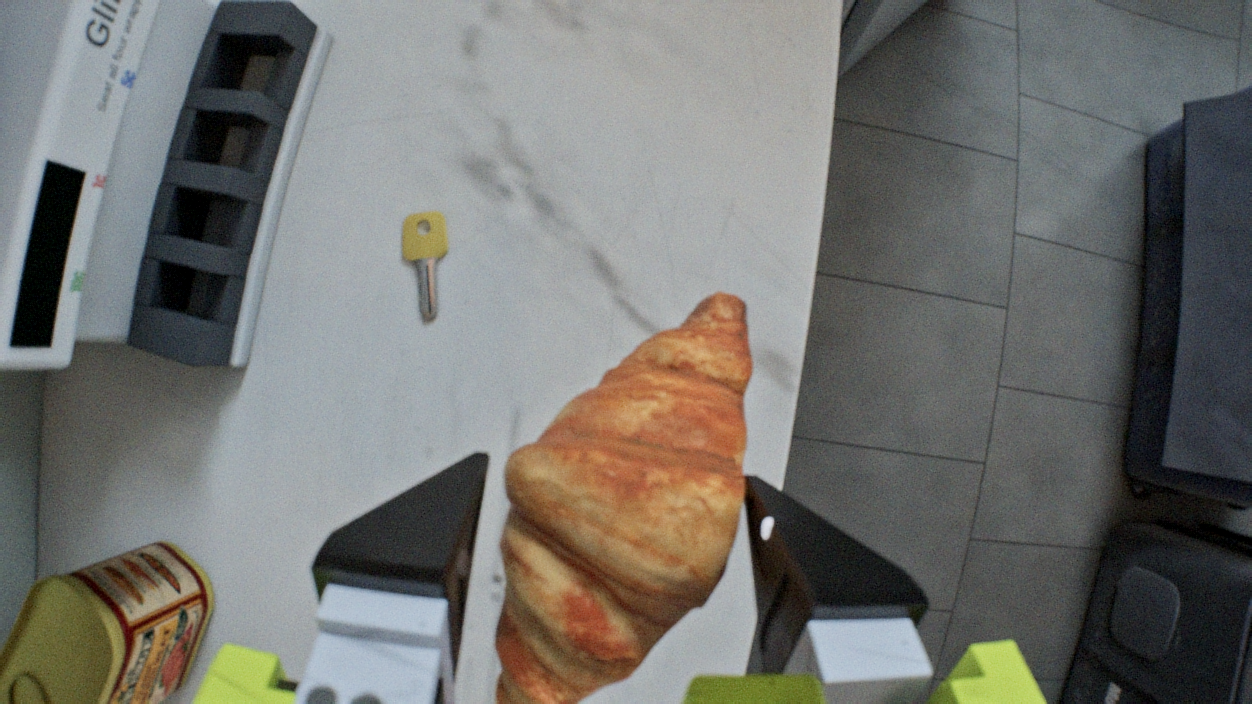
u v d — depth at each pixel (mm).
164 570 278
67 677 226
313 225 302
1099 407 1149
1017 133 1159
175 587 275
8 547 295
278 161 291
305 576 302
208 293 278
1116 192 1147
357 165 301
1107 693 982
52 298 170
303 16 274
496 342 297
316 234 302
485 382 298
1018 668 109
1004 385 1161
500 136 298
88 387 310
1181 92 1136
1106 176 1148
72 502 311
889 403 1172
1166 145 1051
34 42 154
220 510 305
